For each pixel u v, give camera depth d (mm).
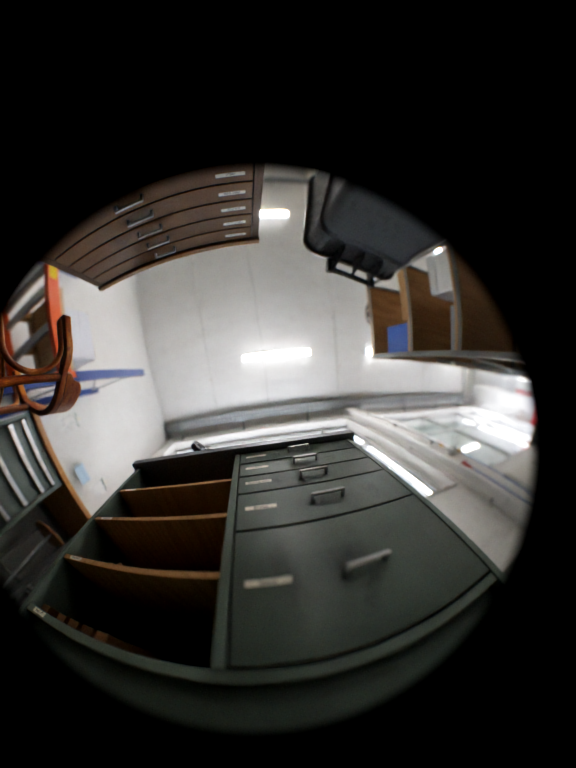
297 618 204
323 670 127
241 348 3319
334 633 169
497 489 744
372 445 2629
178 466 830
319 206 373
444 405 3826
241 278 2665
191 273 2546
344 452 674
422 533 270
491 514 711
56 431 1252
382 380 3596
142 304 2733
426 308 825
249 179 185
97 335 1767
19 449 561
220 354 3354
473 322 500
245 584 273
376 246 445
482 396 3202
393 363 3399
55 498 937
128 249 360
